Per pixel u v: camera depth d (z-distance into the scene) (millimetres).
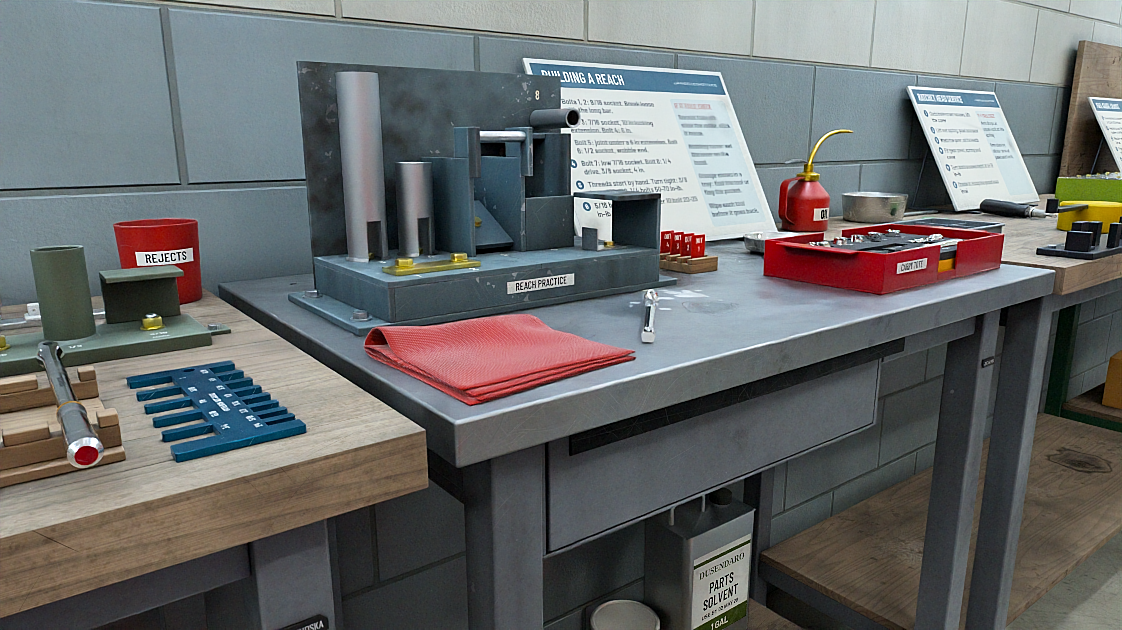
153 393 509
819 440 809
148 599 423
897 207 1533
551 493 589
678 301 809
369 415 477
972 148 1838
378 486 441
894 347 814
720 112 1335
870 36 1658
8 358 564
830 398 807
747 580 1305
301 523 416
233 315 753
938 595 1087
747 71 1441
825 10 1548
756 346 635
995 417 1158
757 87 1466
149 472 397
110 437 412
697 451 688
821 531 1674
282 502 407
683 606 1220
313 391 523
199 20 870
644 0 1258
